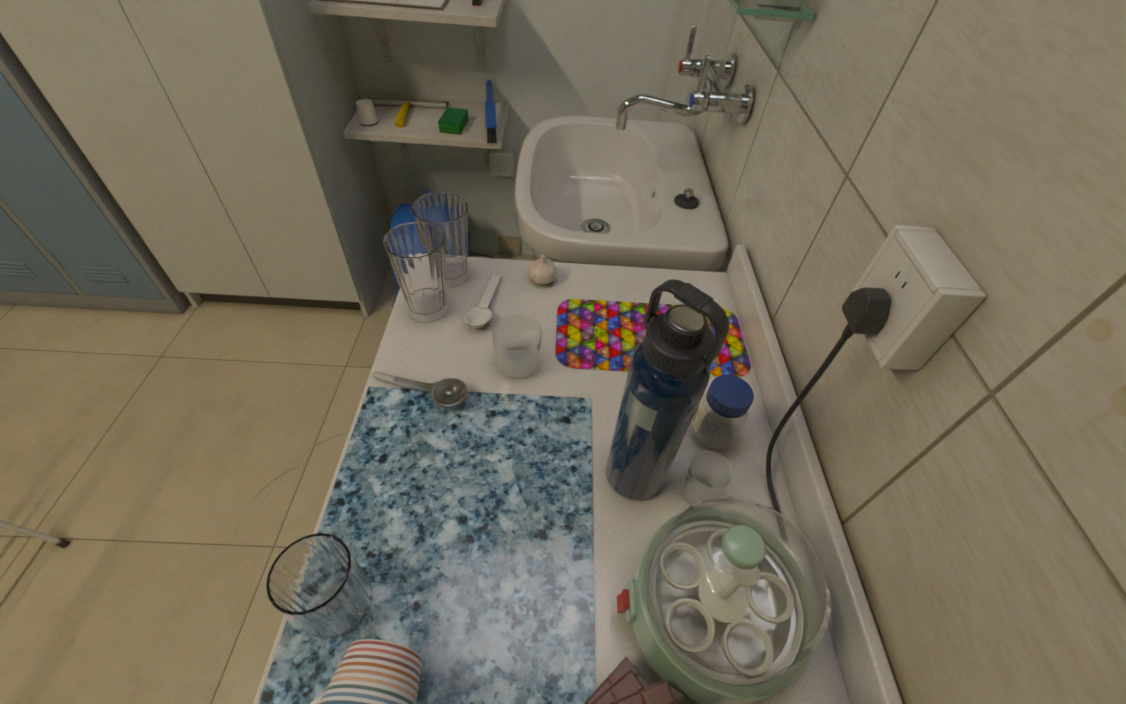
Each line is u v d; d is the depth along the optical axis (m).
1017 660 0.332
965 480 0.381
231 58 1.188
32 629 1.148
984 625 0.358
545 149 1.171
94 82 1.234
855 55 0.557
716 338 0.395
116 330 1.735
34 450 1.430
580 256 0.902
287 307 1.857
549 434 0.642
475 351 0.727
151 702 1.076
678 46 1.466
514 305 0.794
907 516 0.439
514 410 0.663
